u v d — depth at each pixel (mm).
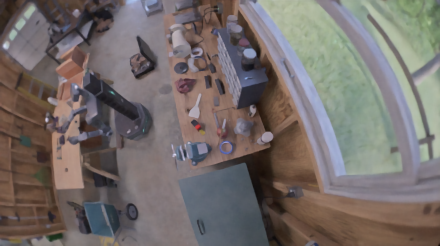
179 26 1316
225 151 1156
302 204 947
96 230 1172
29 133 1481
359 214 310
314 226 773
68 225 1526
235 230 957
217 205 1028
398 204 158
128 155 2016
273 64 770
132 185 1874
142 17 3002
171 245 1588
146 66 2390
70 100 1480
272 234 1552
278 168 1350
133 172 1936
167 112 2209
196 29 1543
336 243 496
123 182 1885
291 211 1182
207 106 1275
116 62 2581
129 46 2696
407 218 107
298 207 1022
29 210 846
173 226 1691
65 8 2281
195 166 1126
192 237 1637
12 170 805
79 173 1187
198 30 1565
